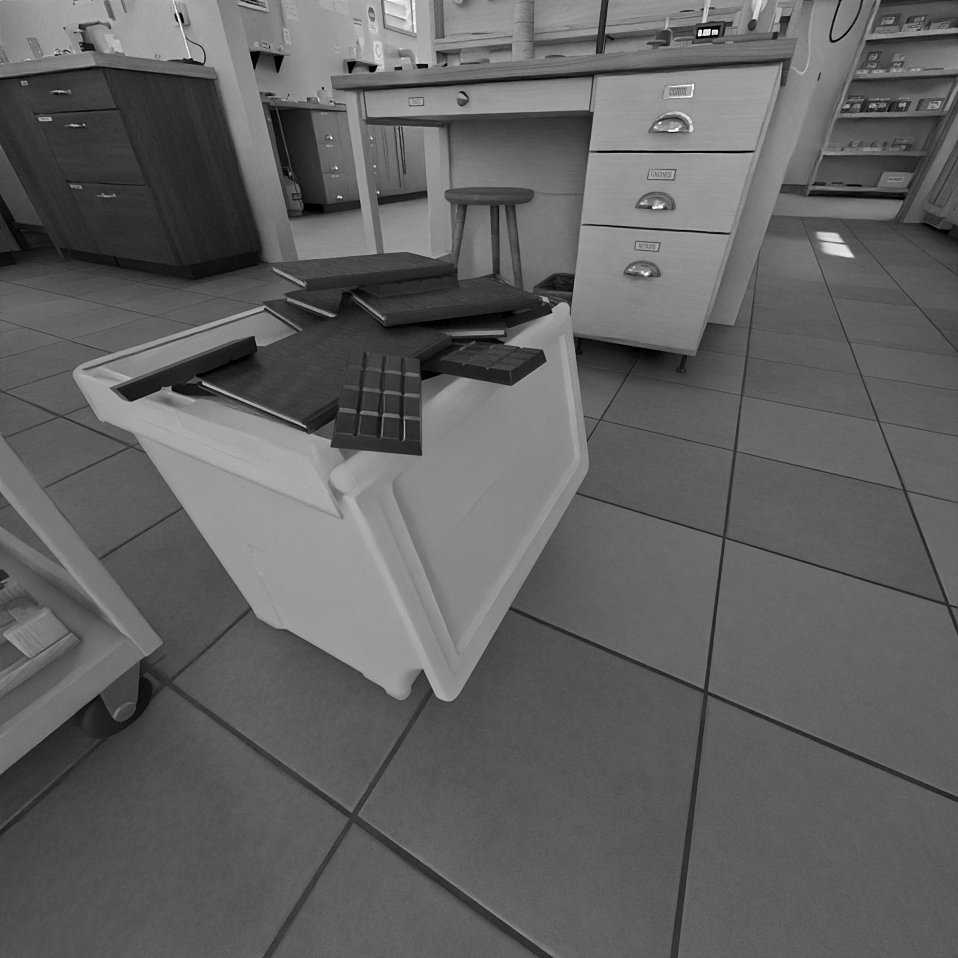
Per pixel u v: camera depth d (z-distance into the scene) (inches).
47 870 17.71
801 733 21.78
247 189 100.17
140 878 17.51
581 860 17.90
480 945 16.01
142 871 17.67
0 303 81.72
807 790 19.81
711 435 43.86
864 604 27.76
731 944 16.01
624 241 49.33
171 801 19.56
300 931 16.31
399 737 21.71
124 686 20.89
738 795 19.67
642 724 22.07
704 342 64.34
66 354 61.59
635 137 43.98
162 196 85.39
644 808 19.29
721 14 50.67
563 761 20.77
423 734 21.74
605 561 30.69
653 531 33.05
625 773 20.36
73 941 16.13
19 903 16.94
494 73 45.84
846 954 15.80
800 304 79.25
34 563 23.33
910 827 18.72
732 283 67.20
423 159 226.09
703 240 45.93
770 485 37.43
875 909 16.73
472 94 49.52
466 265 85.56
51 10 98.68
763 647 25.43
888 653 25.10
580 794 19.71
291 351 15.91
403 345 16.58
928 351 61.24
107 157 83.50
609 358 59.67
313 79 185.67
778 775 20.28
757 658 24.89
